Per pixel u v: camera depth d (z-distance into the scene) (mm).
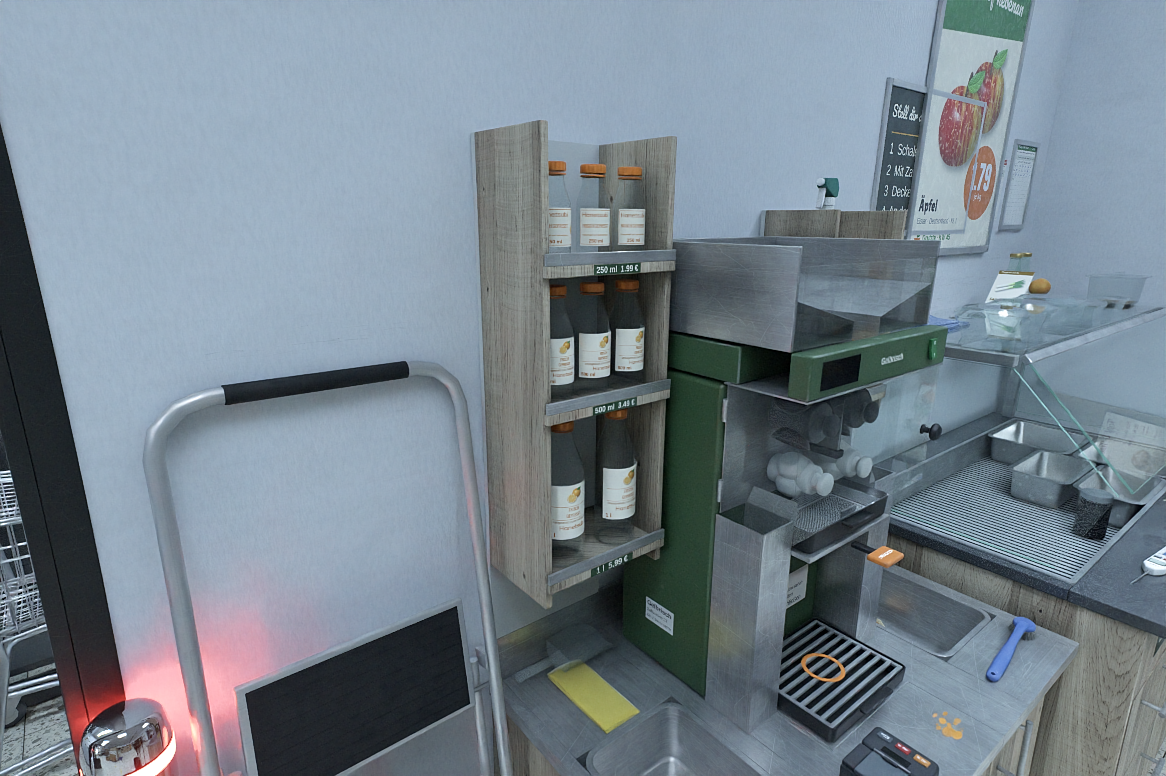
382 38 928
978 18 1994
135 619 884
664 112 1291
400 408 1061
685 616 1262
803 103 1565
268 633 1002
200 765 876
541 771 1192
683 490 1209
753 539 1096
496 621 1268
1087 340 1752
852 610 1393
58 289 763
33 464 779
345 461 1021
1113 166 2448
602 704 1238
